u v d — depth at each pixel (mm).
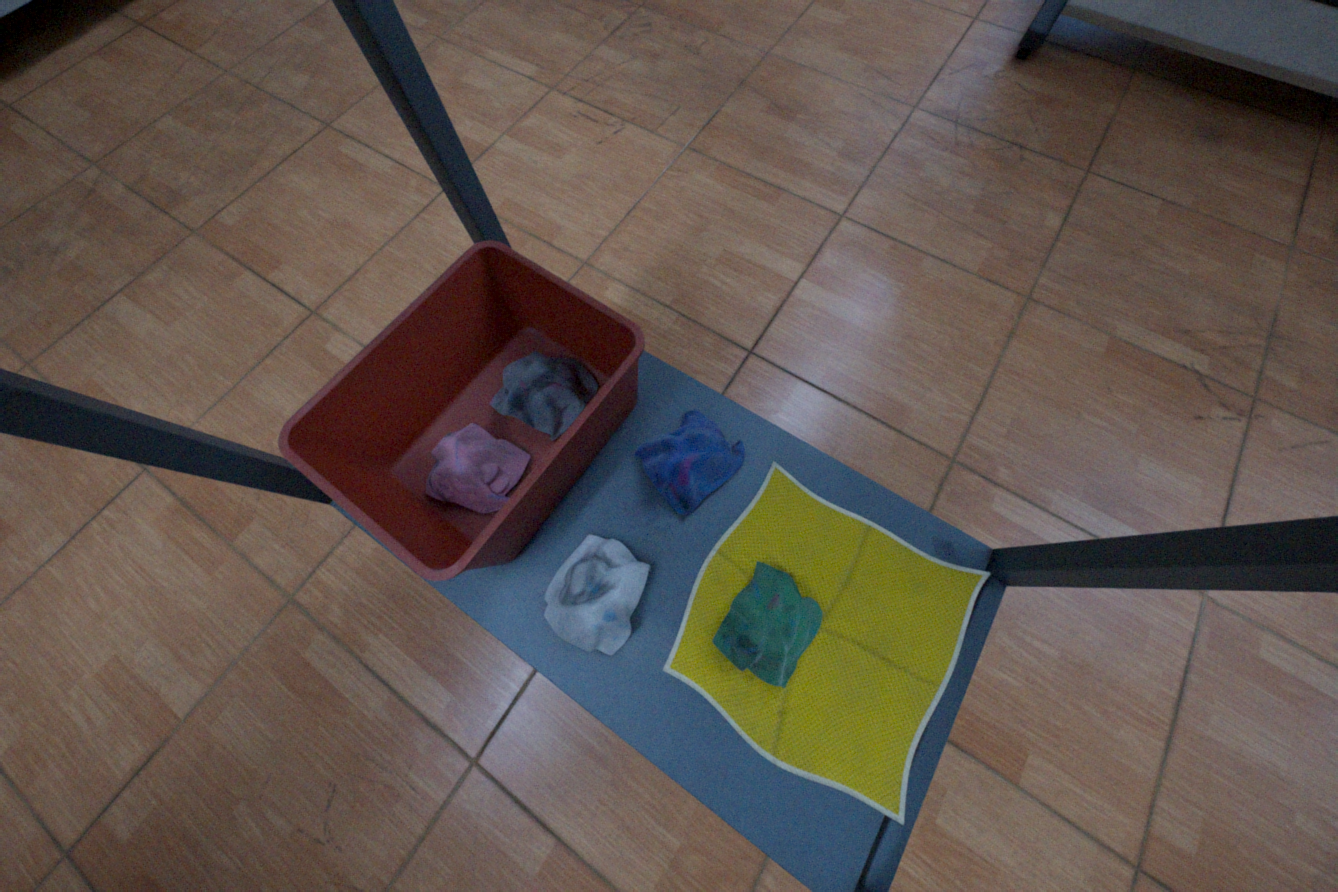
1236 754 542
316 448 354
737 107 959
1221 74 951
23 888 532
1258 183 846
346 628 621
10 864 540
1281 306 753
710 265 817
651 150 922
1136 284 777
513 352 483
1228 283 772
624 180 895
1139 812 526
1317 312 748
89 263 861
